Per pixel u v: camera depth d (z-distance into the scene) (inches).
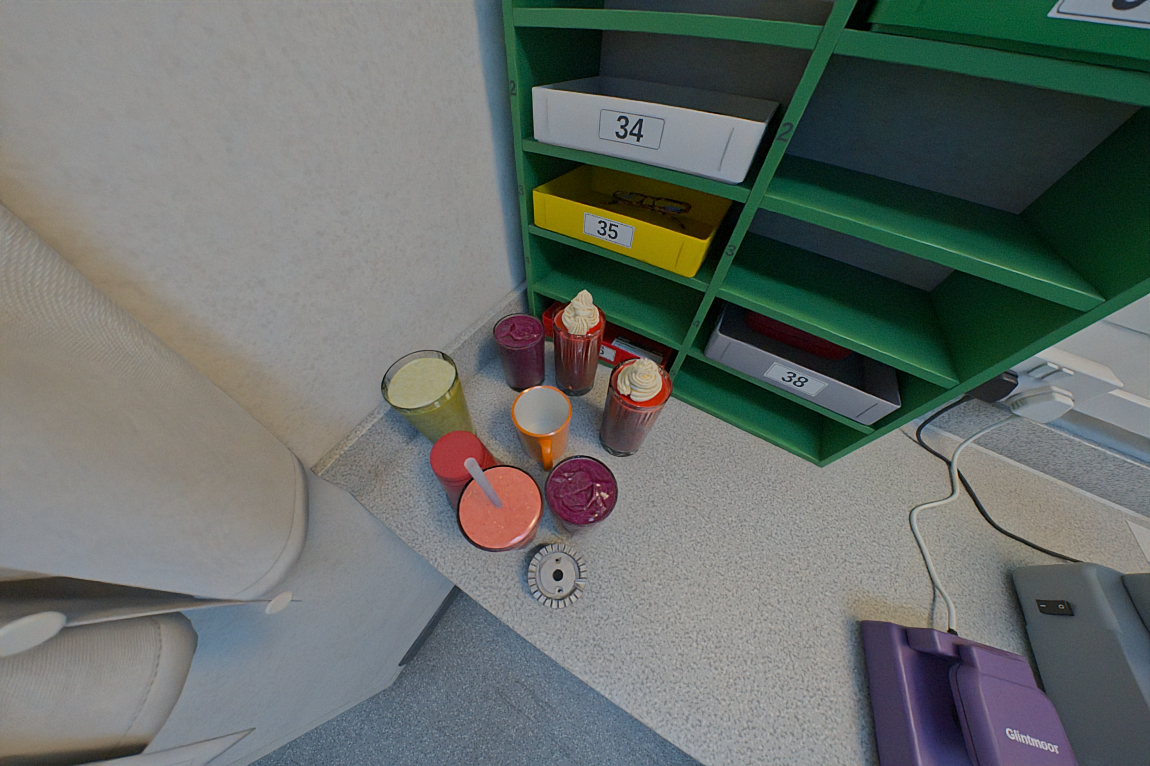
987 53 5.78
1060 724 8.17
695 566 14.53
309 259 9.80
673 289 20.32
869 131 11.86
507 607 13.30
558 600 12.74
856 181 11.89
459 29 10.24
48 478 3.31
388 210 11.43
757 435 18.86
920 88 10.30
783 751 10.42
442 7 9.42
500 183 15.86
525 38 10.70
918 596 13.60
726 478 17.33
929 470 17.77
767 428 18.86
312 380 11.78
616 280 20.67
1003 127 9.83
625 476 17.30
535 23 9.70
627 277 20.94
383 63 8.88
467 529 10.78
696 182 10.94
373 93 9.07
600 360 21.99
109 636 4.76
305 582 15.83
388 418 15.62
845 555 14.80
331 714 24.60
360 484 15.75
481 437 18.48
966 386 10.55
